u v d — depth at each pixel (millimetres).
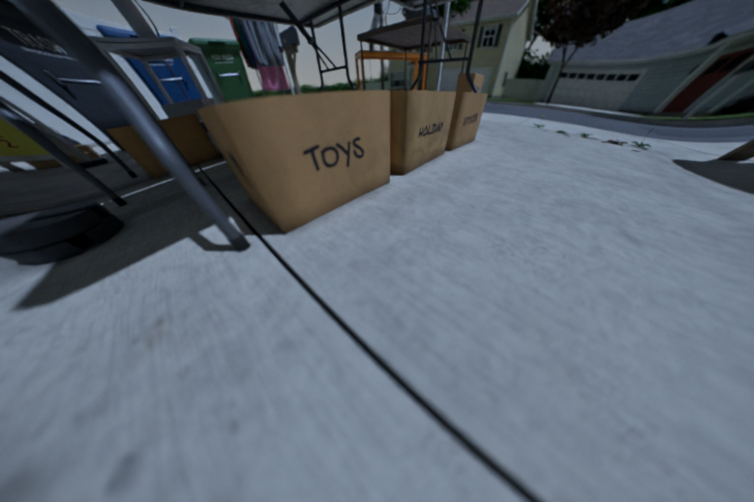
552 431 141
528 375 176
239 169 325
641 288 243
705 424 132
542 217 395
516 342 202
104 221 391
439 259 306
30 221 331
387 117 413
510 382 173
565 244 325
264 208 383
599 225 370
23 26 1133
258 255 328
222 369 189
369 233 365
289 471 131
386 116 409
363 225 387
